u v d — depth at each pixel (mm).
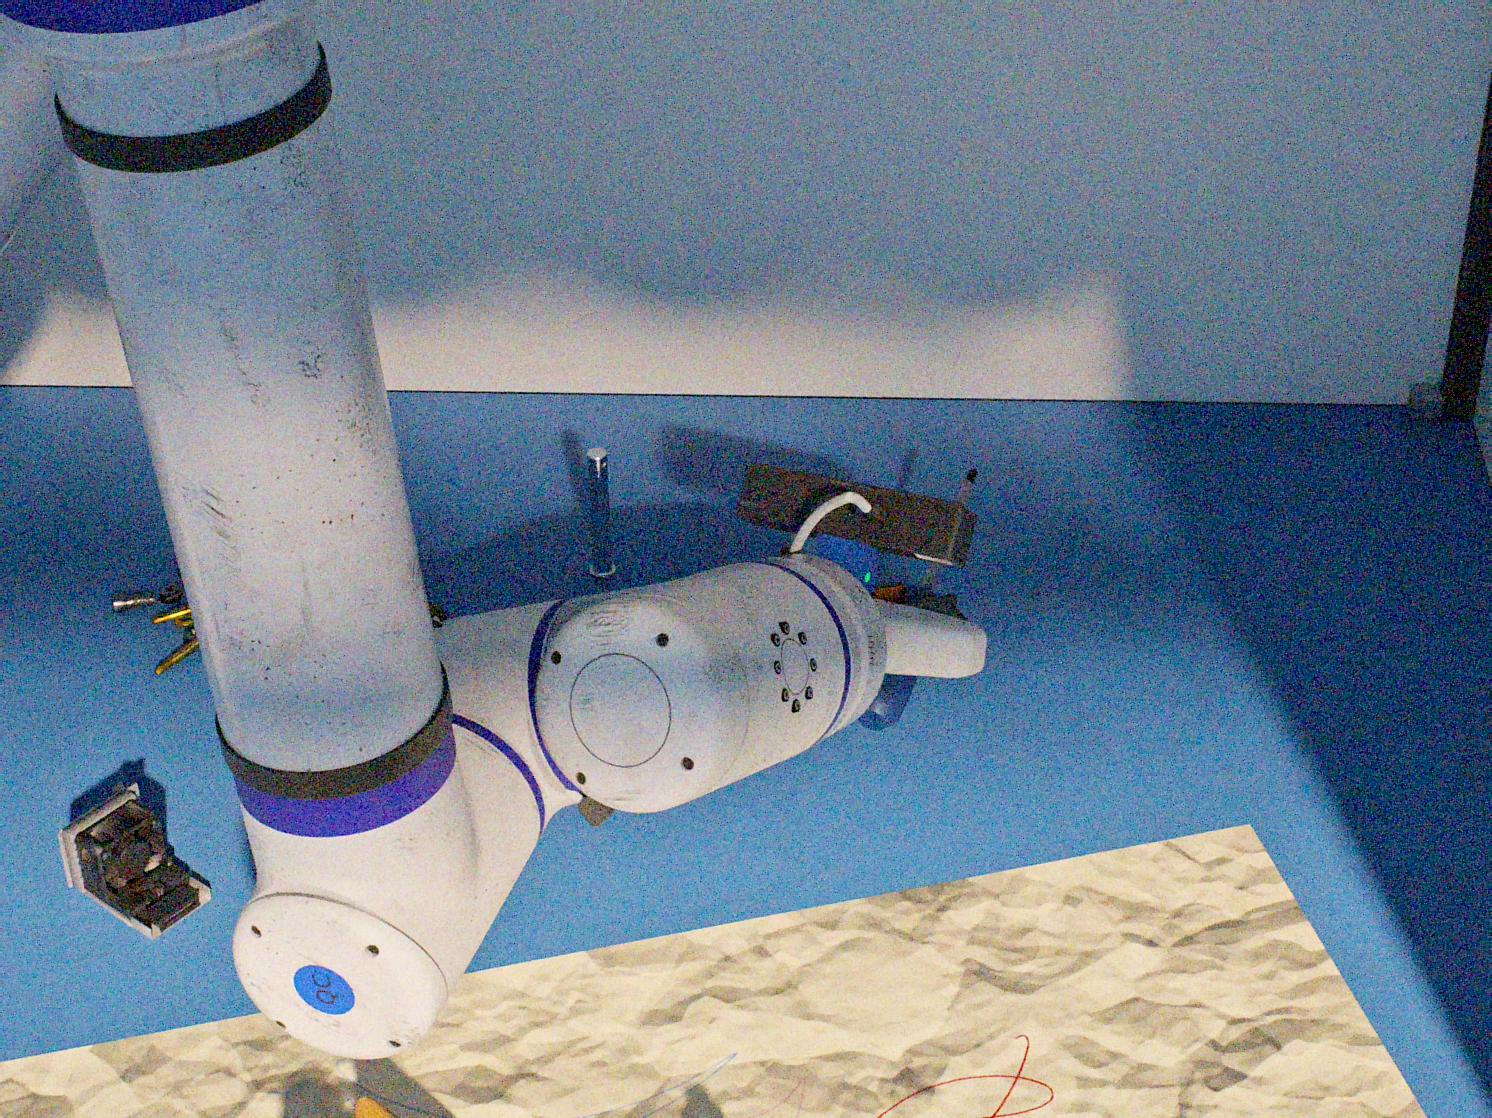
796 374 1855
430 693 1210
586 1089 1376
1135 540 1733
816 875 1496
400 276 1824
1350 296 1802
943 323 1827
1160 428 1831
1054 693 1615
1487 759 1565
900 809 1537
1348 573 1703
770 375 1857
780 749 1340
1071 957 1444
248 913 1250
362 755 1191
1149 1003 1418
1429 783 1549
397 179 1781
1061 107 1731
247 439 1096
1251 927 1460
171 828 1532
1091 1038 1399
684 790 1275
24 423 1851
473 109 1750
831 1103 1367
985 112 1736
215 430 1095
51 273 1834
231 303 1062
